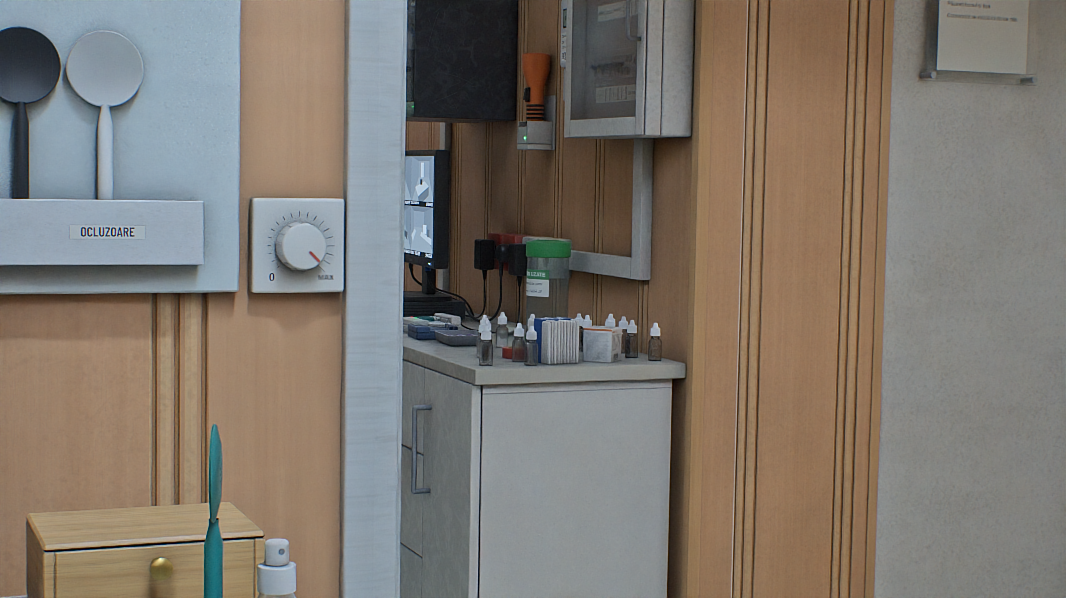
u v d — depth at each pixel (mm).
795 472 3197
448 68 3821
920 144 3248
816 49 3144
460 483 3038
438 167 3738
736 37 3078
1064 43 3361
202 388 1446
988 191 3318
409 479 3314
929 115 3251
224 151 1420
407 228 3981
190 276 1417
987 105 3301
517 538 3031
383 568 1505
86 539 1147
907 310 3266
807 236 3168
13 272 1363
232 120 1421
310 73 1458
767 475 3174
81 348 1401
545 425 3035
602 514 3092
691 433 3101
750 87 3097
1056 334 3409
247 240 1448
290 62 1450
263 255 1440
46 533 1164
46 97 1362
